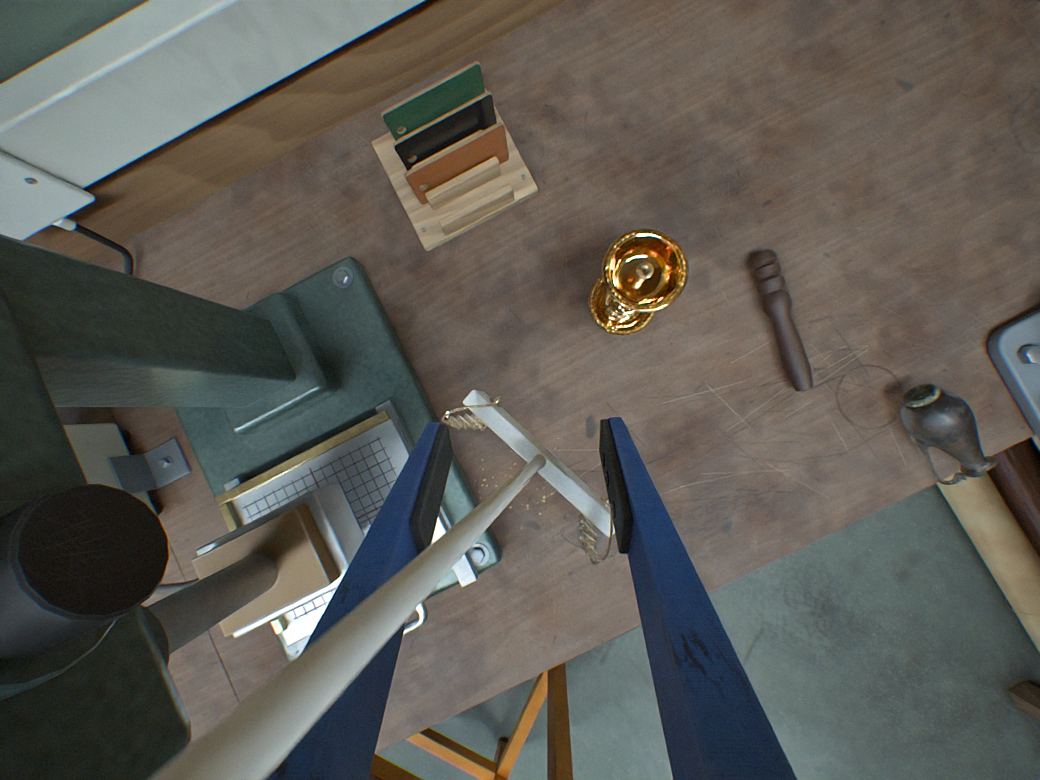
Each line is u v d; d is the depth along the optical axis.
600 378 0.428
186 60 0.321
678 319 0.426
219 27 0.311
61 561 0.116
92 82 0.306
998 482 1.182
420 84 0.451
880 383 0.413
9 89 0.306
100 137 0.342
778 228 0.424
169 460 0.446
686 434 0.421
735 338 0.422
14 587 0.106
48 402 0.172
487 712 1.285
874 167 0.421
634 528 0.079
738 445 0.418
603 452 0.103
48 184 0.350
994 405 0.406
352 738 0.056
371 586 0.068
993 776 1.198
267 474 0.385
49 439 0.164
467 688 0.425
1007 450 1.144
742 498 0.416
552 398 0.430
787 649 1.242
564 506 0.426
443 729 1.290
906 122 0.420
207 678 0.440
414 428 0.409
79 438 0.399
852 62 0.426
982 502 1.129
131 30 0.303
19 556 0.108
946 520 1.230
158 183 0.417
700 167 0.430
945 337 0.411
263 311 0.389
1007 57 0.417
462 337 0.438
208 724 0.438
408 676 0.428
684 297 0.427
